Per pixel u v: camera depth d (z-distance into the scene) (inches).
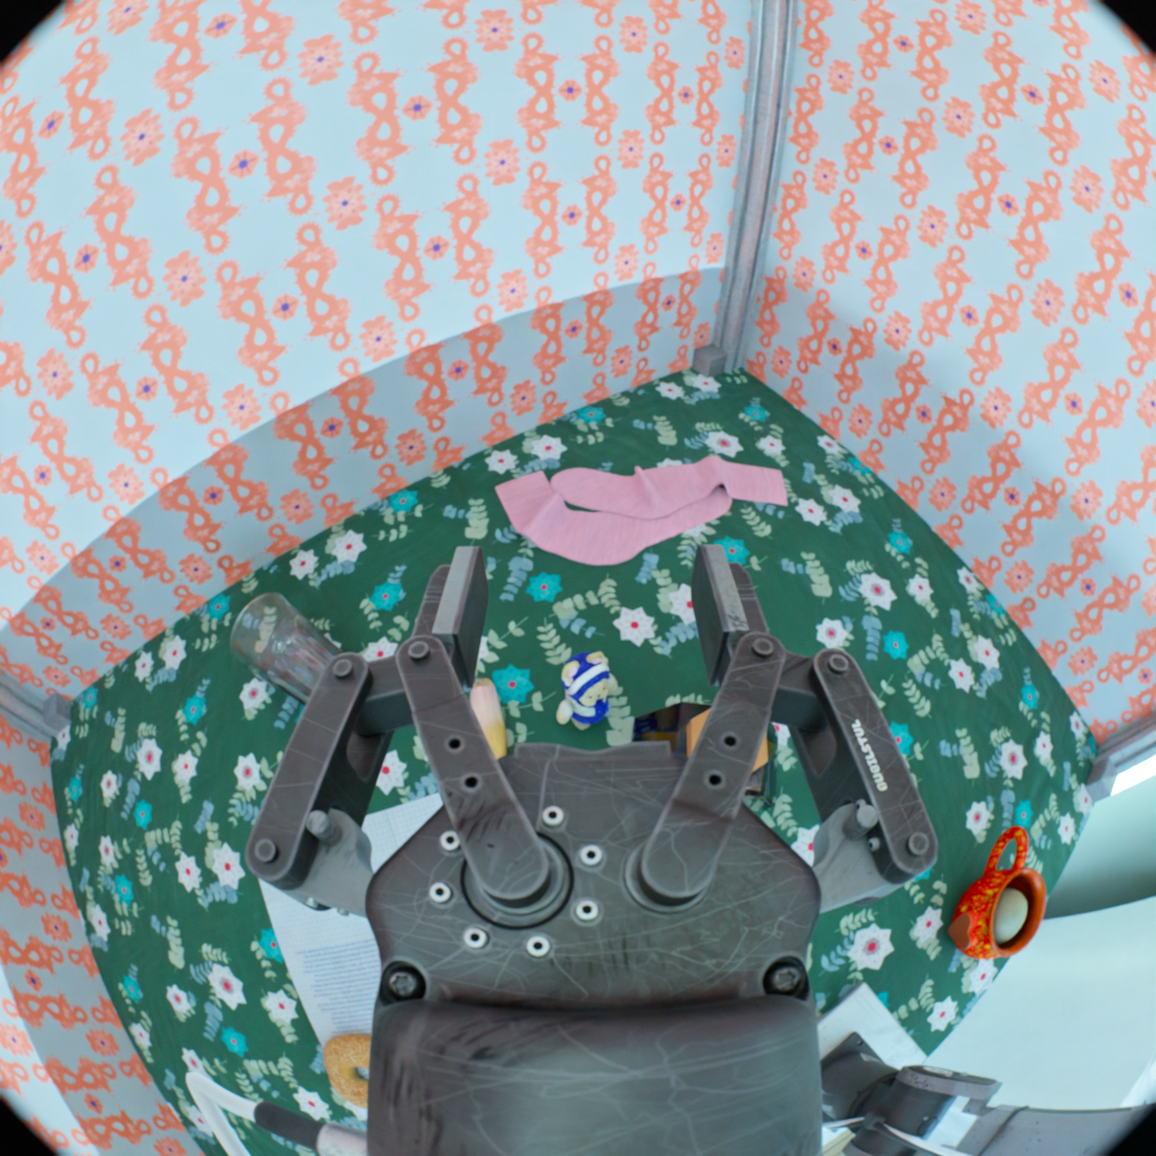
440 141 11.95
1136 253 5.44
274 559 21.34
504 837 2.92
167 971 10.28
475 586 5.56
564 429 25.59
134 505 14.32
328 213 11.98
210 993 10.31
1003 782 14.90
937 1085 4.78
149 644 18.65
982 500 18.63
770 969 2.45
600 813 3.38
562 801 3.46
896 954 11.85
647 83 12.91
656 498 21.99
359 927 13.08
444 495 23.19
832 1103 7.18
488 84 10.75
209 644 18.81
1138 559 11.08
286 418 16.96
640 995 2.32
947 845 13.91
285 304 13.59
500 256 17.18
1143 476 9.74
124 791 14.48
